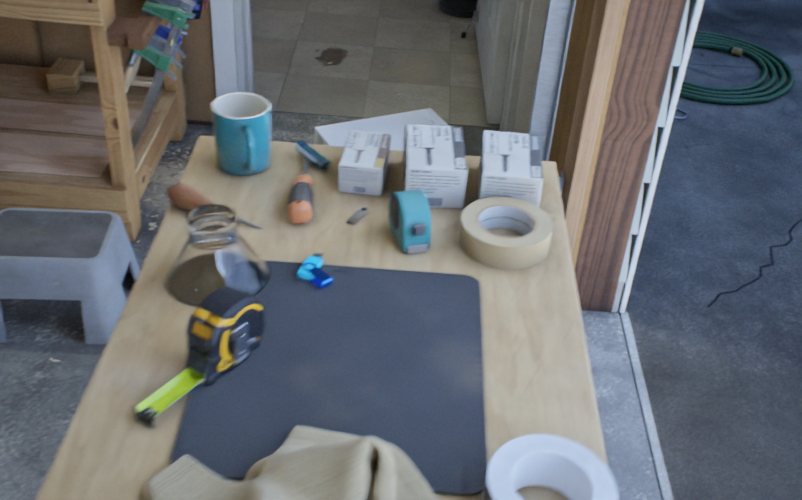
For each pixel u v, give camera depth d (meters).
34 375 2.290
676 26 2.150
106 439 0.998
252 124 1.376
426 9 4.271
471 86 3.682
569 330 1.184
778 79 3.885
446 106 3.536
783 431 2.296
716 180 3.220
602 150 2.332
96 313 2.349
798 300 2.713
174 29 2.490
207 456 0.981
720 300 2.690
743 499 2.121
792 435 2.288
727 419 2.315
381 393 1.069
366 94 3.580
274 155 1.478
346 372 1.092
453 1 4.355
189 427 1.011
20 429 2.154
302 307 1.181
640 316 2.609
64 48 3.154
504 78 3.325
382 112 3.467
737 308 2.666
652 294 2.692
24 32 3.130
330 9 4.200
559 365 1.131
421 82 3.683
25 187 2.619
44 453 2.103
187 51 3.142
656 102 2.255
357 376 1.088
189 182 1.401
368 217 1.357
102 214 2.449
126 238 2.474
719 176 3.242
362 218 1.354
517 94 3.185
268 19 4.068
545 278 1.267
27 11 2.335
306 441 0.996
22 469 2.066
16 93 3.014
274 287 1.209
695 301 2.679
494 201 1.344
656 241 2.906
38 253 2.302
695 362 2.472
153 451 0.988
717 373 2.444
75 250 2.321
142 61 3.168
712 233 2.960
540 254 1.285
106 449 0.987
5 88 3.035
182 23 2.469
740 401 2.368
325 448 0.918
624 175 2.369
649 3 2.122
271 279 1.222
